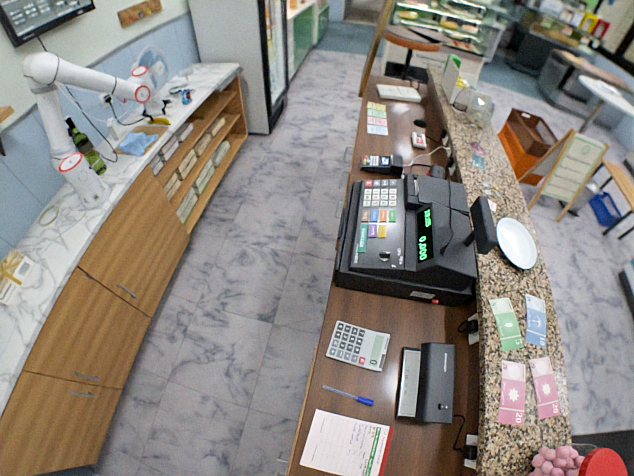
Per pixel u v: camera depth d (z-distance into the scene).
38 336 0.687
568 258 1.762
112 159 1.178
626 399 1.055
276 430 1.177
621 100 1.522
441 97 1.267
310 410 0.607
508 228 0.757
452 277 0.639
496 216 0.792
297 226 1.925
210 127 2.001
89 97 1.108
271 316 1.545
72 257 0.845
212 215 1.976
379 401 0.618
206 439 1.128
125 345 1.192
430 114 1.425
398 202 0.796
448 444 0.538
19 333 0.652
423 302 0.779
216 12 1.616
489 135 1.079
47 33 0.755
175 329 1.472
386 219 0.766
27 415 0.600
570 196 1.794
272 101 2.293
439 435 0.555
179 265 1.725
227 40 1.798
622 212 2.111
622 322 1.388
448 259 0.624
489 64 4.437
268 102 2.223
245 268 1.726
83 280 0.899
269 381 1.327
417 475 0.499
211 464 1.054
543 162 1.871
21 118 0.776
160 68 1.236
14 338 0.638
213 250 1.800
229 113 2.229
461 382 0.633
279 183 2.172
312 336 1.479
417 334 0.722
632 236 1.904
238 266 1.733
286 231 1.899
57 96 0.752
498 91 3.592
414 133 1.252
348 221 0.822
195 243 1.830
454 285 0.670
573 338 1.372
